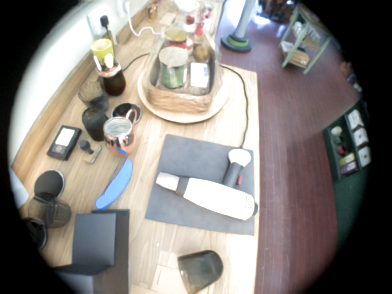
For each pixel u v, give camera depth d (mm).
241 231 428
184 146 526
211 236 419
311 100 2089
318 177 1556
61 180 427
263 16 3248
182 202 447
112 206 424
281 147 1667
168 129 553
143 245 392
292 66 2411
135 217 419
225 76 710
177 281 361
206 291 357
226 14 3006
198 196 400
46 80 446
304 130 1818
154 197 444
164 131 547
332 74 2540
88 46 597
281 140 1708
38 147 456
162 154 504
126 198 438
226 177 447
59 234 373
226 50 2357
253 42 2585
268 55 2454
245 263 395
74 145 472
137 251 384
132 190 450
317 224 1336
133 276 357
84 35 553
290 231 1291
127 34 838
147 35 886
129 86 622
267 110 1883
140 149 508
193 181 416
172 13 1051
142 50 736
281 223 1316
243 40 2306
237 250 409
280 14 3049
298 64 2256
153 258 381
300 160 1623
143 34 887
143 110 577
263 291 1067
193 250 399
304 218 1352
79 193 427
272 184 1469
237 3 3428
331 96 2216
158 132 543
